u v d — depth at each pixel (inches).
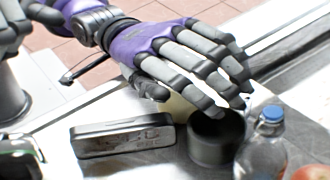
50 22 27.29
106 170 35.31
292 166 34.96
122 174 35.08
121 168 35.39
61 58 89.89
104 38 38.22
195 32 33.42
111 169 35.37
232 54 32.37
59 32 43.68
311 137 36.43
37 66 74.32
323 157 35.33
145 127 33.82
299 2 47.53
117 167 35.45
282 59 47.14
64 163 35.83
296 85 46.42
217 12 96.08
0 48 25.97
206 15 95.66
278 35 43.22
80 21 39.98
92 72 87.44
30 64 74.60
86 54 90.28
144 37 33.31
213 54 30.97
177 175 34.86
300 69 47.65
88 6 41.86
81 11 41.59
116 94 39.72
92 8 41.95
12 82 63.96
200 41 31.77
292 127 37.06
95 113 38.59
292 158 35.37
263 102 38.65
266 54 44.41
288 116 37.71
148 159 35.78
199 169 35.10
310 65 47.93
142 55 32.16
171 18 95.50
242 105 31.49
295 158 35.36
